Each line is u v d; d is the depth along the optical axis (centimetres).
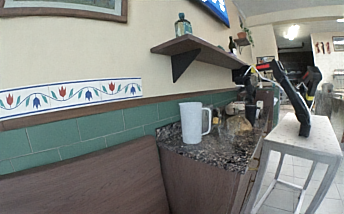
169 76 73.9
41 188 26.0
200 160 48.3
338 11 80.7
